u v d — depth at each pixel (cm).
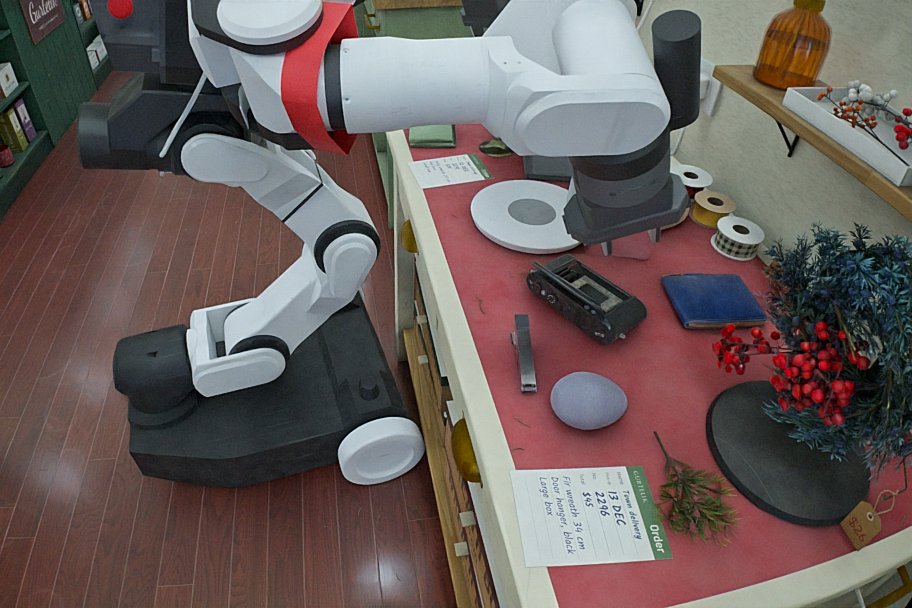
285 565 115.1
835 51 64.3
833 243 39.9
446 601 108.2
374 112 40.3
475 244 82.0
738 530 46.9
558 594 44.0
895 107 56.5
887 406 34.8
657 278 74.6
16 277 194.9
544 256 79.2
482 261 78.8
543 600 43.7
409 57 39.3
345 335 142.0
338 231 108.7
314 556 116.6
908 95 54.4
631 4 61.3
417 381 136.0
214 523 122.8
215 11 40.5
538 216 84.1
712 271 75.2
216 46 44.1
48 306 182.2
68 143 280.3
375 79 39.1
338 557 116.3
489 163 100.8
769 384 58.3
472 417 58.5
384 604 108.3
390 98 39.6
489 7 99.3
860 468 49.0
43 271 197.2
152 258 201.0
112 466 134.6
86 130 84.8
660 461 53.2
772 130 77.9
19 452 137.5
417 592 109.9
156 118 85.3
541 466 53.6
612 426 56.8
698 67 38.9
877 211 61.0
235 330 124.3
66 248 207.8
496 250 80.7
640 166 44.0
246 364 119.5
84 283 191.1
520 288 74.0
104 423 144.9
